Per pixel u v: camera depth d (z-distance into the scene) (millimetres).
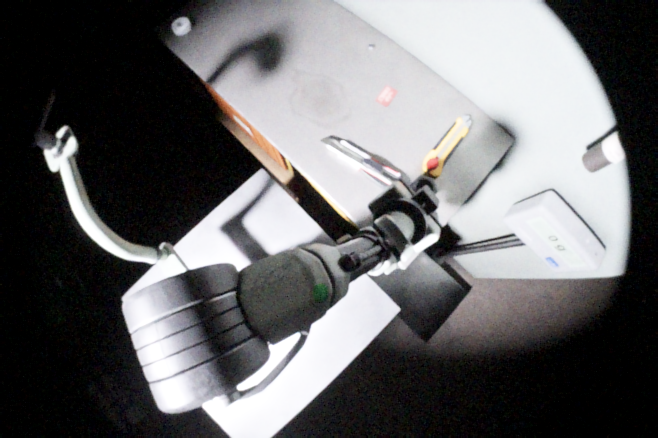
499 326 1278
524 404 1184
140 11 1456
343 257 180
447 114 576
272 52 613
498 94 520
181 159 1478
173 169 1465
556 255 599
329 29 629
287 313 142
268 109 578
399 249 261
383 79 595
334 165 549
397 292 1243
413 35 568
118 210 1414
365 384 1226
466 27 461
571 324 1269
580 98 385
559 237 550
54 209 1416
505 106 527
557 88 410
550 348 1245
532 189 631
